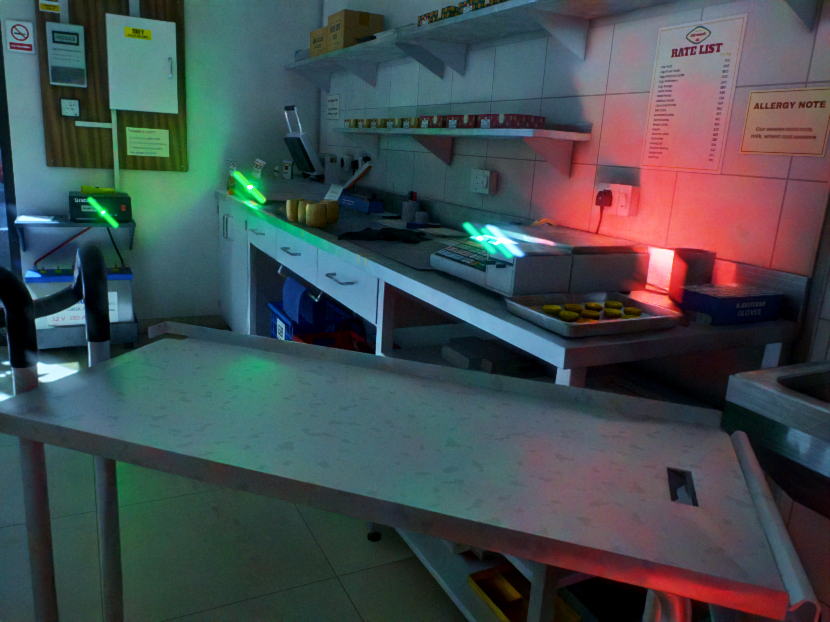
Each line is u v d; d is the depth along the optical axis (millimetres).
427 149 2625
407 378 836
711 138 1578
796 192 1401
